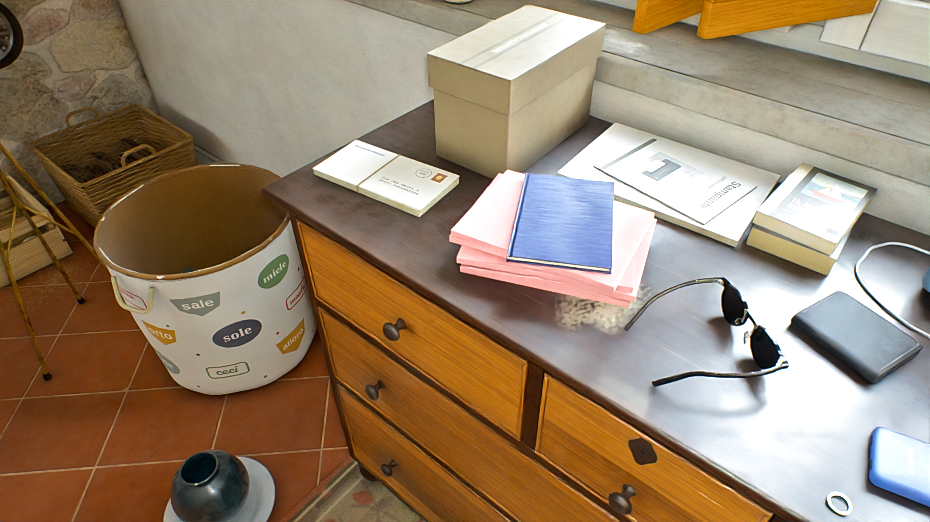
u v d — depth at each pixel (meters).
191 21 2.065
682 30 1.170
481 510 1.135
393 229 0.897
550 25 1.018
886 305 0.774
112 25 2.403
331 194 0.966
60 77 2.341
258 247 1.516
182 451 1.645
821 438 0.629
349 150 1.041
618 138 1.072
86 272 2.196
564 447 0.823
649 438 0.689
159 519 1.503
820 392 0.672
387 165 1.005
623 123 1.151
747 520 0.653
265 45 1.836
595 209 0.823
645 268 0.829
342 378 1.263
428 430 1.104
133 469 1.605
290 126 1.990
